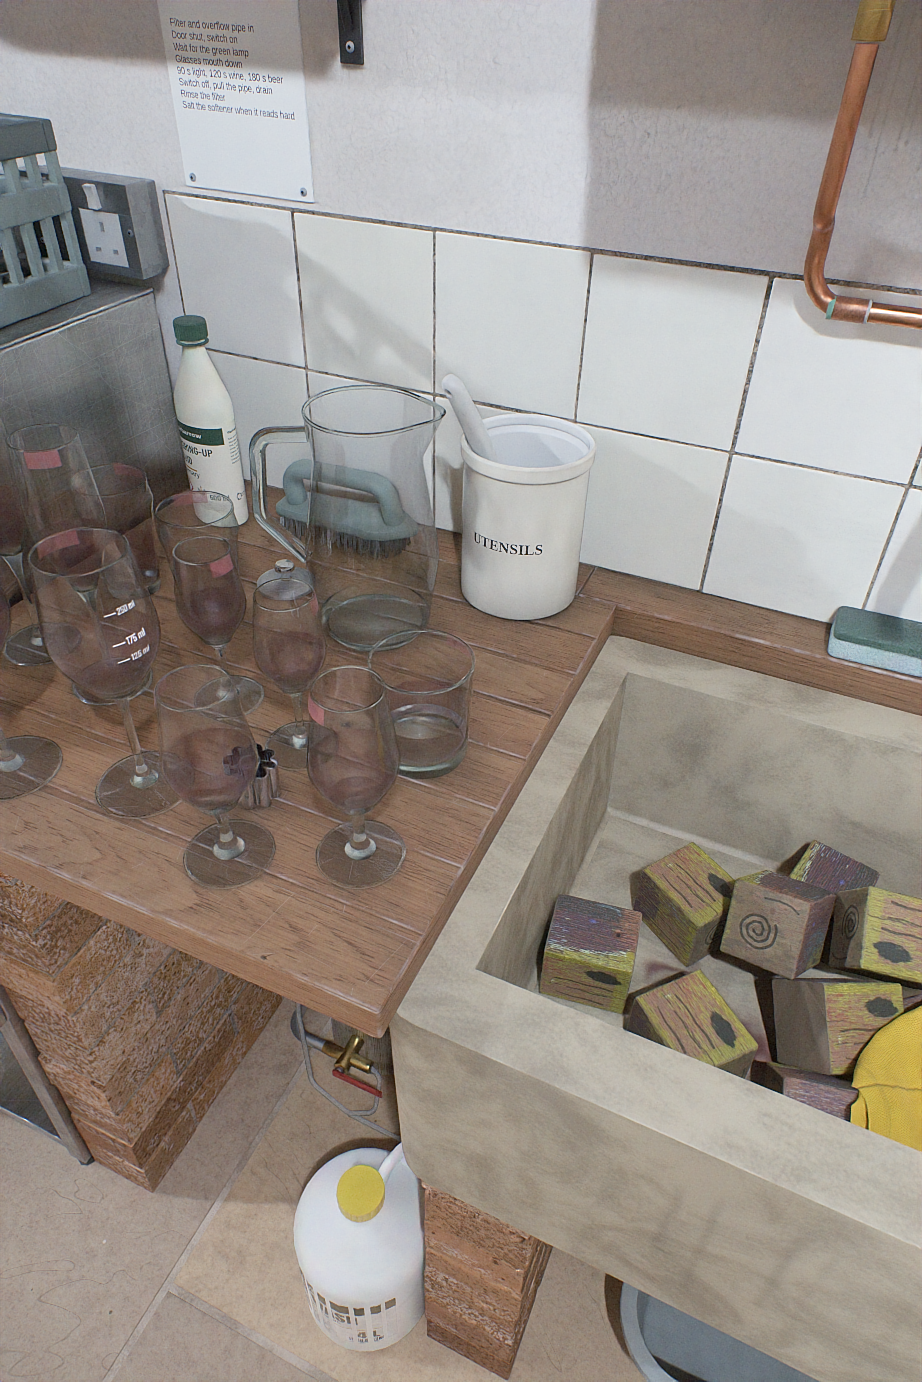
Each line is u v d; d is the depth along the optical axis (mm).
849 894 787
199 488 988
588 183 758
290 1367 1142
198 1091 1335
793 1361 649
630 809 987
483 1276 964
